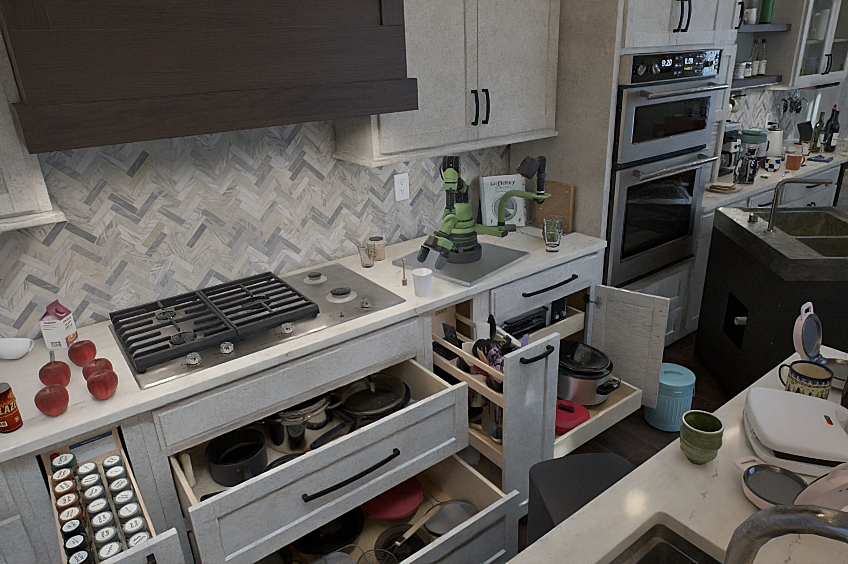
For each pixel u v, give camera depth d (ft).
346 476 5.730
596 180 8.551
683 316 11.128
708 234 10.823
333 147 7.817
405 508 6.558
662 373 9.027
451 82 7.466
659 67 8.244
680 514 3.636
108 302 6.637
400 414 5.907
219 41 4.912
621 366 9.062
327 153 7.788
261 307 6.618
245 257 7.492
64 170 6.023
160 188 6.637
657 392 8.858
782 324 8.034
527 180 9.695
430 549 5.477
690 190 9.777
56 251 6.182
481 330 7.218
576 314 9.044
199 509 4.793
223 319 6.190
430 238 6.872
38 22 4.148
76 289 6.399
